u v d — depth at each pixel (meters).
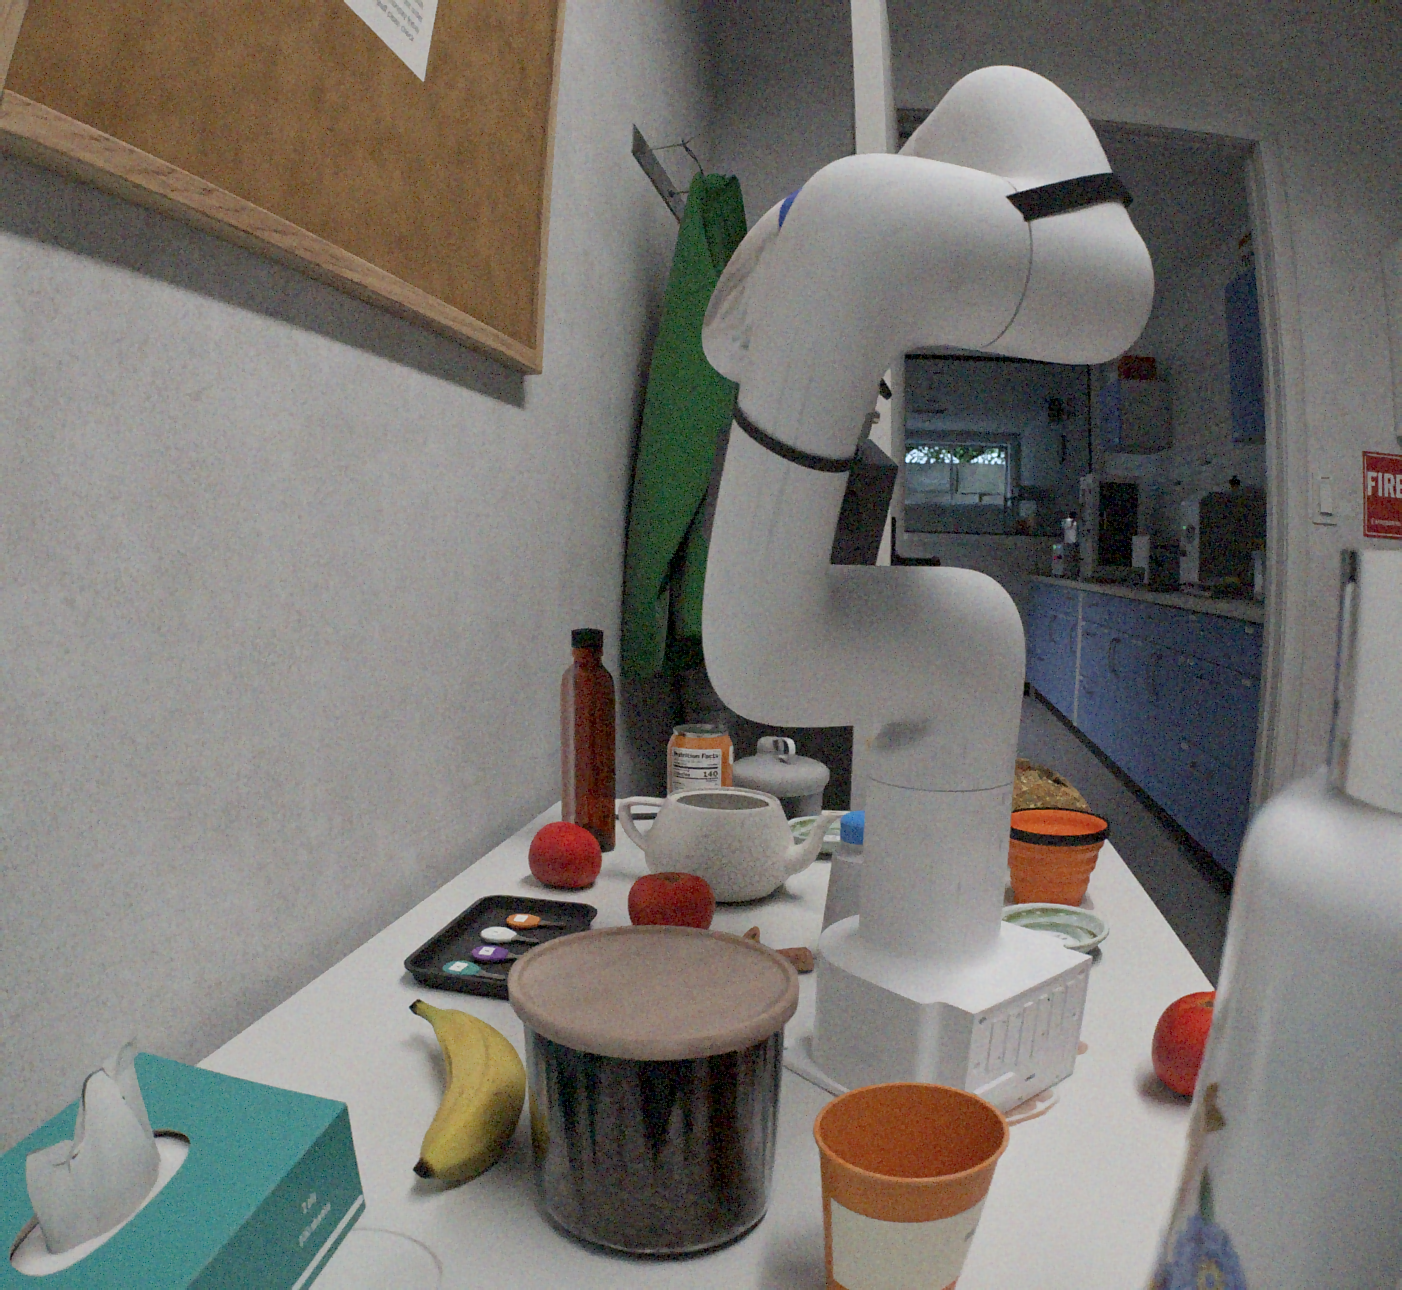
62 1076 0.395
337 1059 0.520
